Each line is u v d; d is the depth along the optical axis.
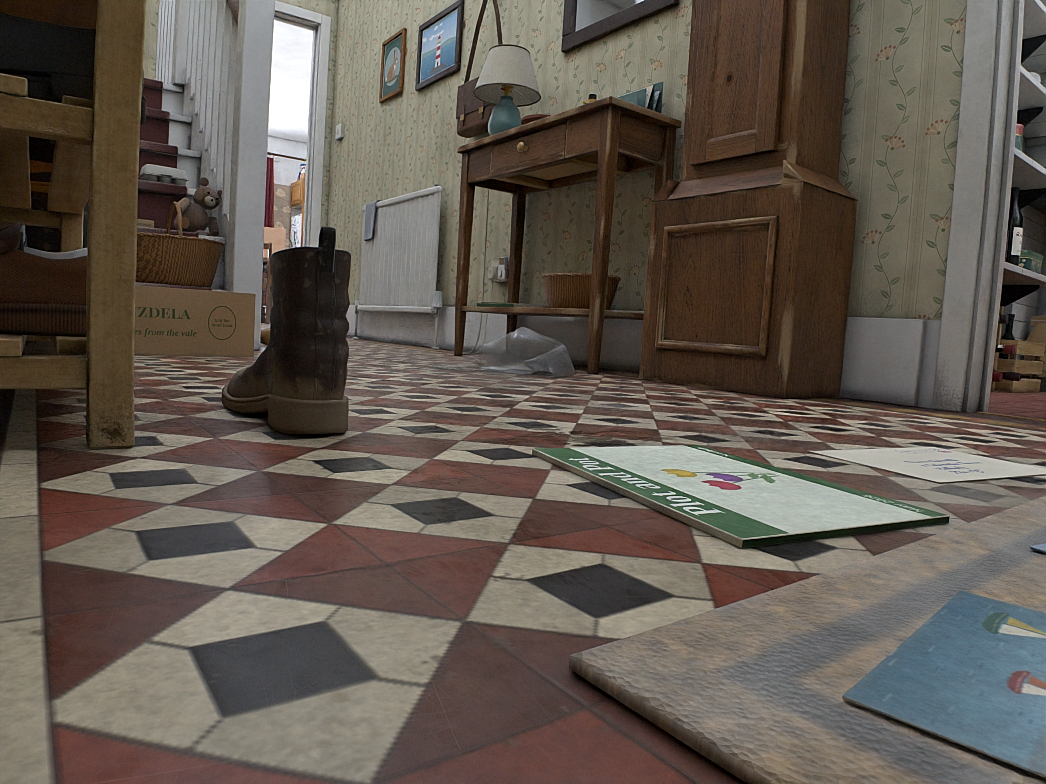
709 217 1.670
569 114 2.006
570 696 0.223
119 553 0.322
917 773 0.178
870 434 0.970
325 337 0.672
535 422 0.883
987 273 1.436
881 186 1.588
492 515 0.436
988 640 0.261
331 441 0.658
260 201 2.093
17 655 0.220
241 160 2.045
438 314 3.179
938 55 1.473
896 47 1.548
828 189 1.525
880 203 1.591
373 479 0.513
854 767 0.180
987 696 0.216
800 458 0.727
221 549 0.339
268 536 0.365
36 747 0.174
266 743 0.186
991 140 1.393
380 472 0.538
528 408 1.033
